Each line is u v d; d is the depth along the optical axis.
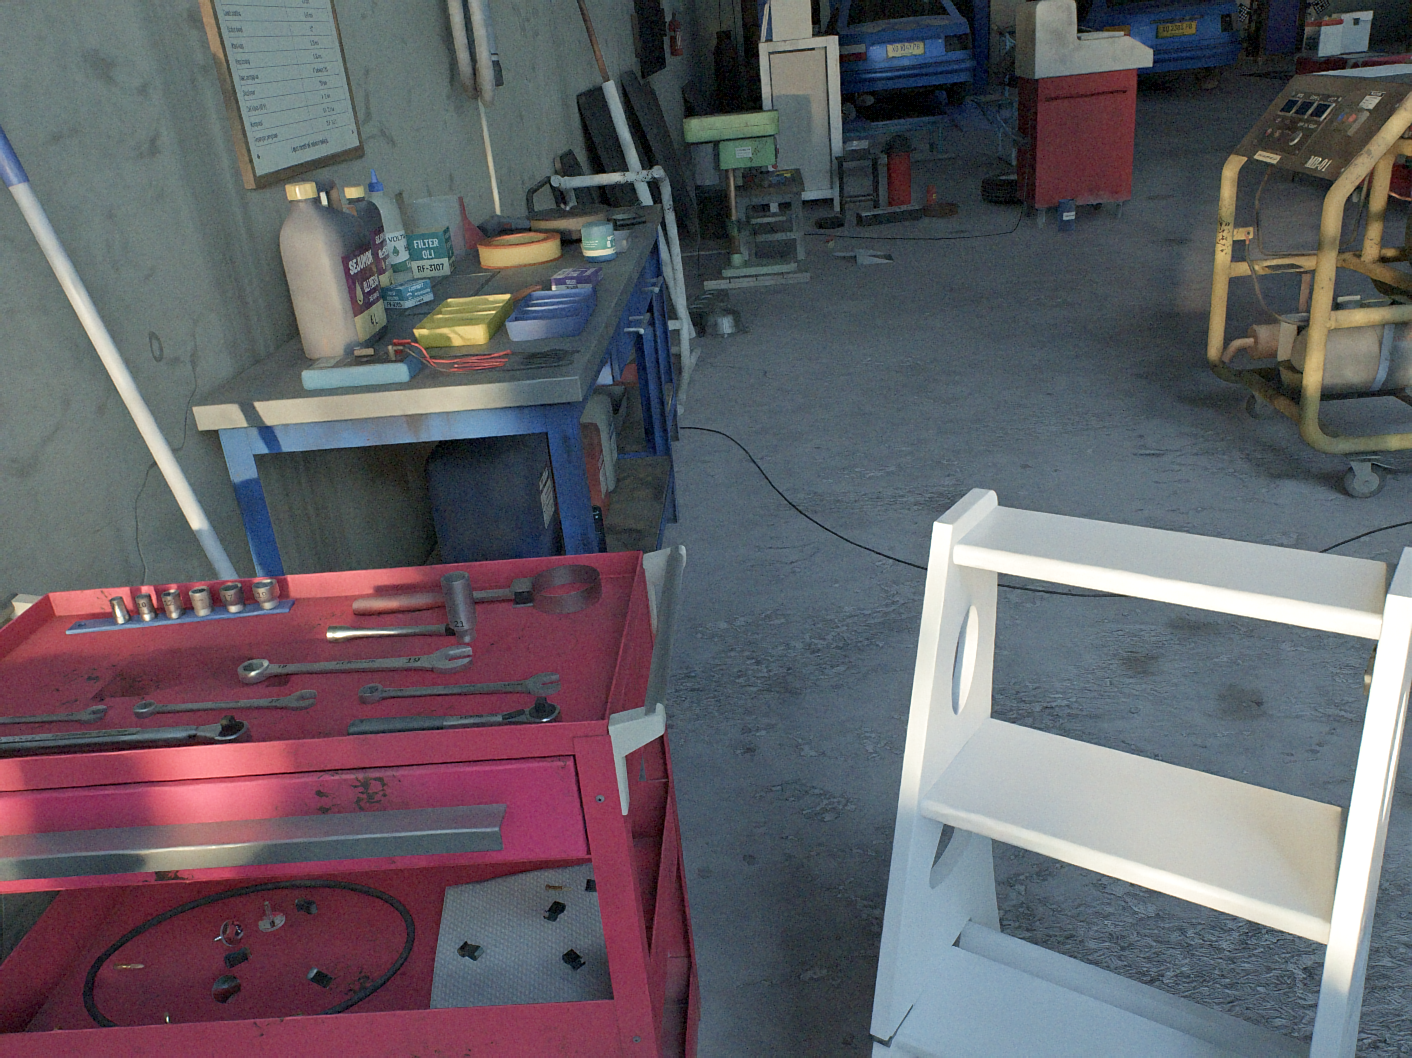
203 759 1.032
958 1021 1.089
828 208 8.823
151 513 1.714
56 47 1.575
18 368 1.443
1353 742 2.172
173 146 1.860
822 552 3.149
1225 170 3.475
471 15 3.195
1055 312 5.299
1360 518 3.041
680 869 1.472
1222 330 3.653
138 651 1.276
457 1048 1.157
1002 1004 1.102
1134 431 3.787
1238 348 3.578
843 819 2.094
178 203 1.861
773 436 4.073
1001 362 4.649
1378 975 1.673
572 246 2.909
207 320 1.924
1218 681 2.398
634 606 1.225
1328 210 2.865
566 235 2.886
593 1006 1.131
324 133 2.455
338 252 1.955
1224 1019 1.068
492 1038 1.151
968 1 21.425
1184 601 0.920
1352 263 3.502
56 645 1.309
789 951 1.811
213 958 1.361
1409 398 3.323
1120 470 3.492
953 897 1.159
